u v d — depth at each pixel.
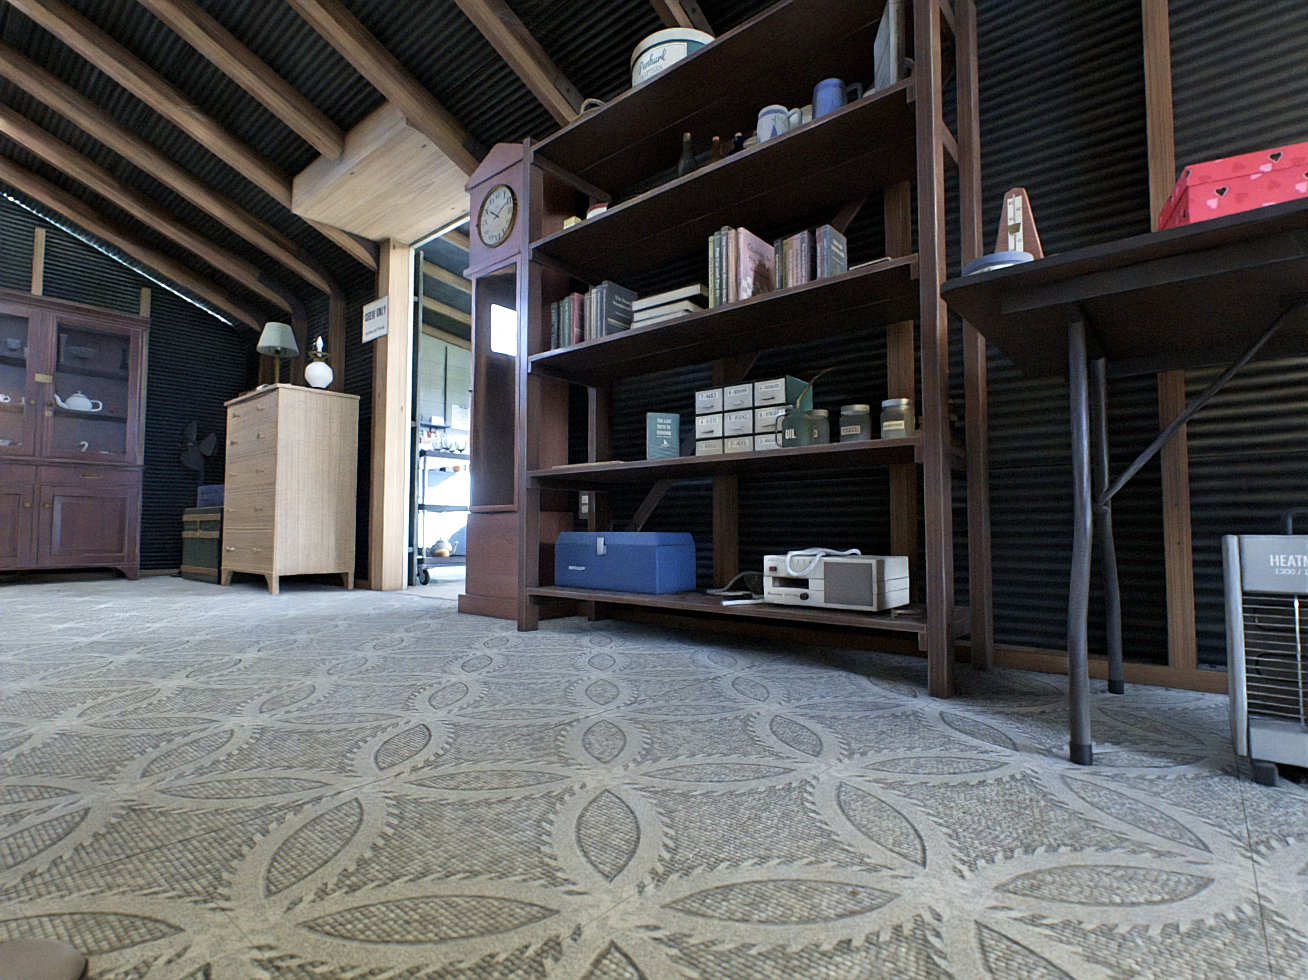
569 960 0.524
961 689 1.417
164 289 5.083
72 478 4.236
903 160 1.728
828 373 2.086
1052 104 1.705
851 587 1.543
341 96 2.920
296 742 1.061
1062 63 1.693
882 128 1.590
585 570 2.194
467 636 2.120
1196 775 0.921
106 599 3.240
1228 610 0.926
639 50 2.024
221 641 2.022
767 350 2.228
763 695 1.365
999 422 1.753
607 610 2.536
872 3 1.645
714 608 1.711
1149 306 1.093
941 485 1.356
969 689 1.417
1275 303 1.078
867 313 1.749
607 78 2.513
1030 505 1.698
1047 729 1.133
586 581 2.188
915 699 1.333
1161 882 0.641
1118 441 1.586
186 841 0.724
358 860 0.682
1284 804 0.823
